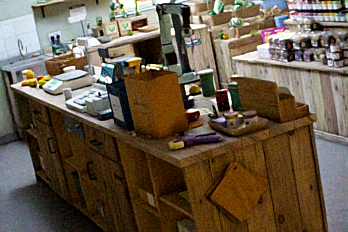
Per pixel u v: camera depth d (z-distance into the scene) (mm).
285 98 3505
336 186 5012
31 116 6521
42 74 7956
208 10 8927
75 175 5425
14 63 8201
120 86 4112
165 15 4037
